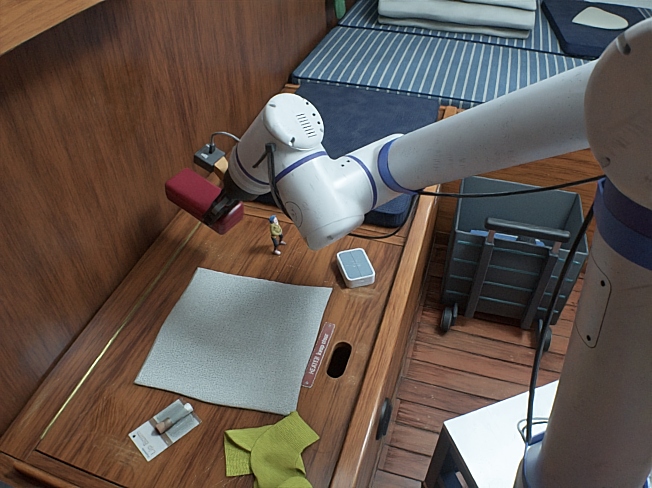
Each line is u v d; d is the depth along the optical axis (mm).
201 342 938
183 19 1074
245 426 818
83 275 939
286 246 1135
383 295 1029
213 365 901
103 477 749
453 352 1590
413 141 720
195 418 826
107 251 996
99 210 947
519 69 1741
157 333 956
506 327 1661
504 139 578
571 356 451
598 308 392
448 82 1658
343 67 1743
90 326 966
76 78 814
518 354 1581
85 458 770
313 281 1057
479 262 1463
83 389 863
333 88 1608
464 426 995
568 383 461
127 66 934
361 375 891
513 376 1522
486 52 1855
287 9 1610
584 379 432
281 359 912
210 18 1179
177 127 1150
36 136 760
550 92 517
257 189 862
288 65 1726
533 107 534
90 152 889
